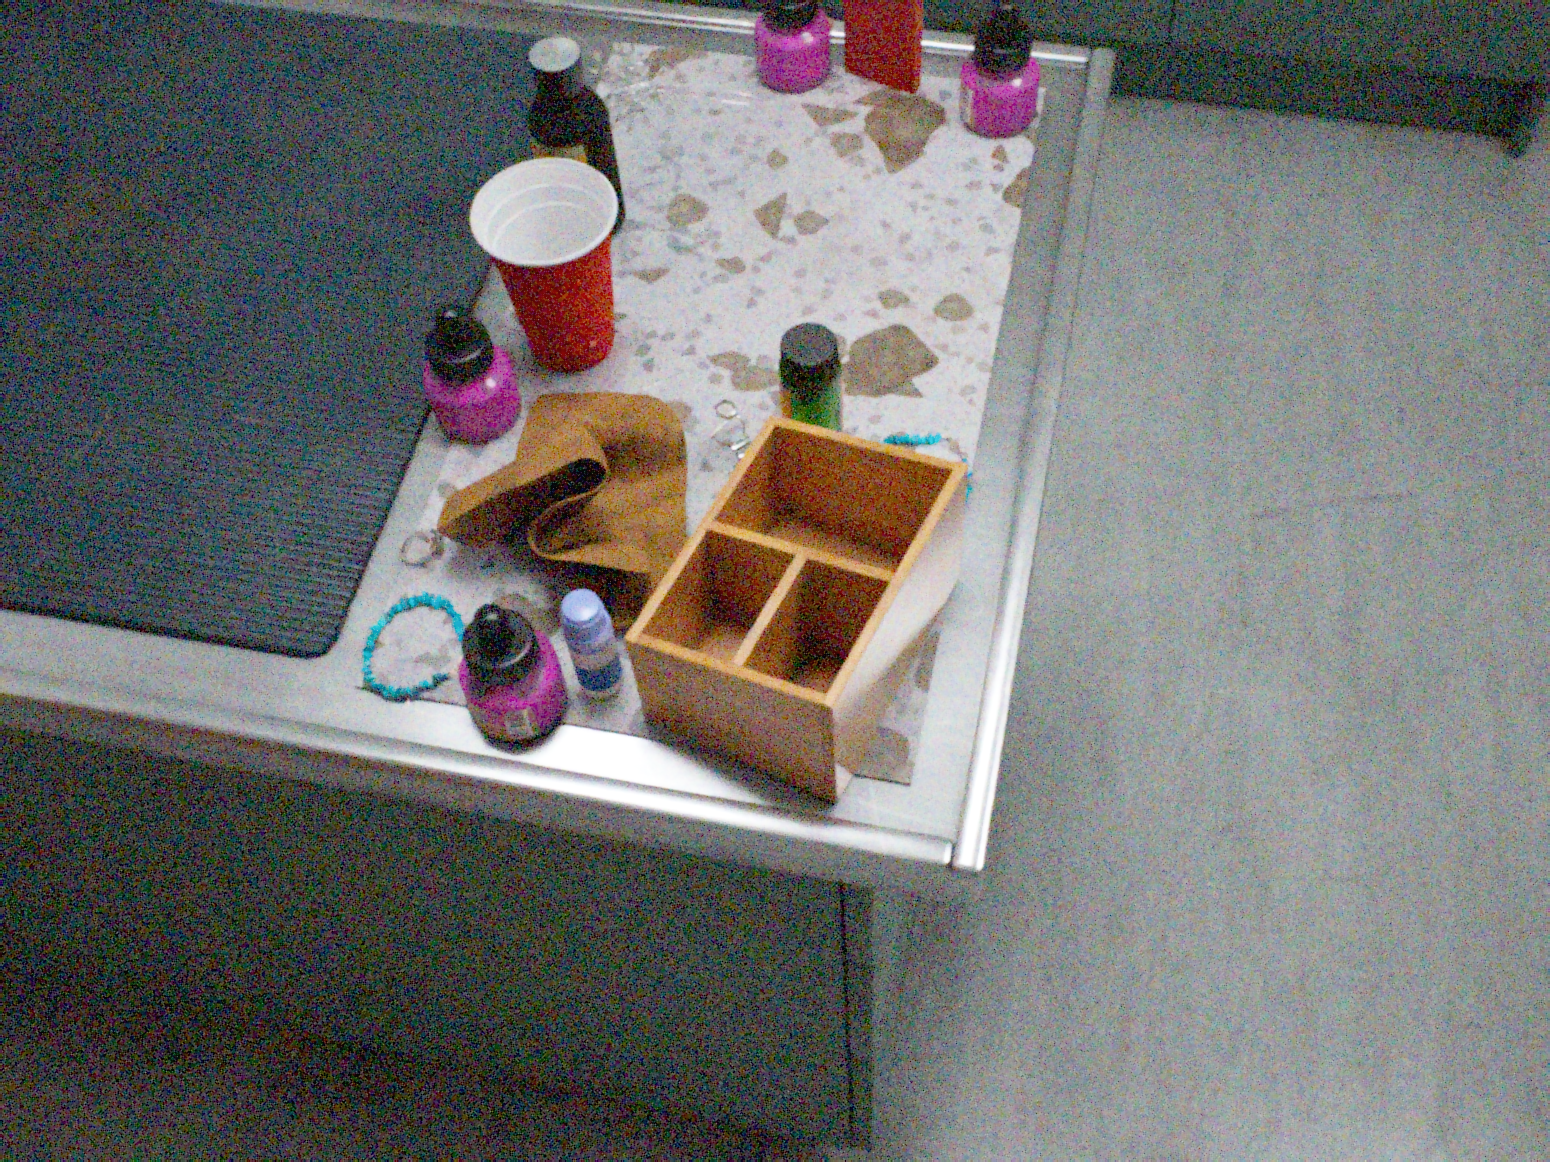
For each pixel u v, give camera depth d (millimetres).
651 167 1050
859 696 757
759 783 812
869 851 783
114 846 1150
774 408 938
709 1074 1322
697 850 827
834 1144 1429
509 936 1129
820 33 1056
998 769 804
